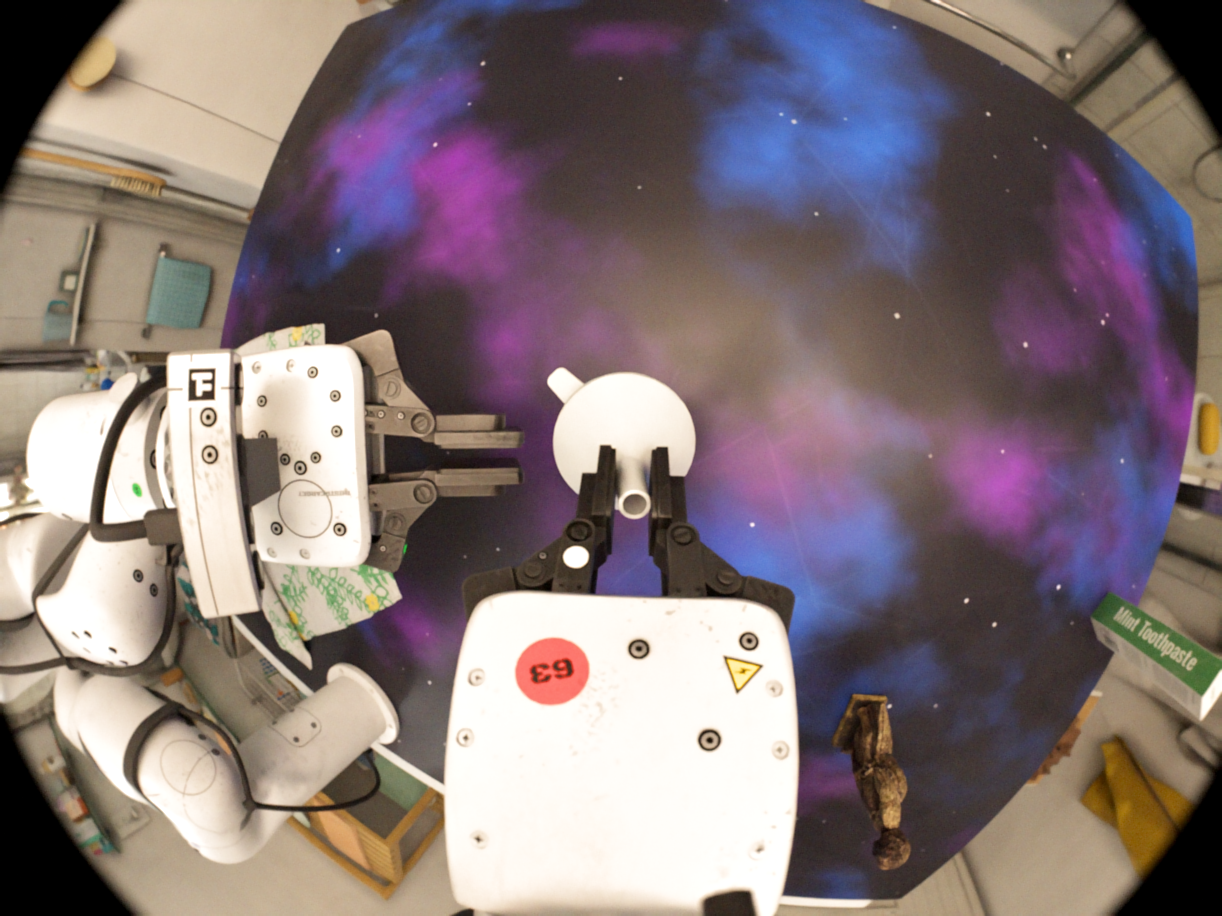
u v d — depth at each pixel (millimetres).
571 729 92
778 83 256
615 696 99
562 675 103
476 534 356
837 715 301
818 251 271
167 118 251
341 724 350
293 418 142
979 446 256
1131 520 211
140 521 79
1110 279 197
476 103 316
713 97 271
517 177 315
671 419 222
